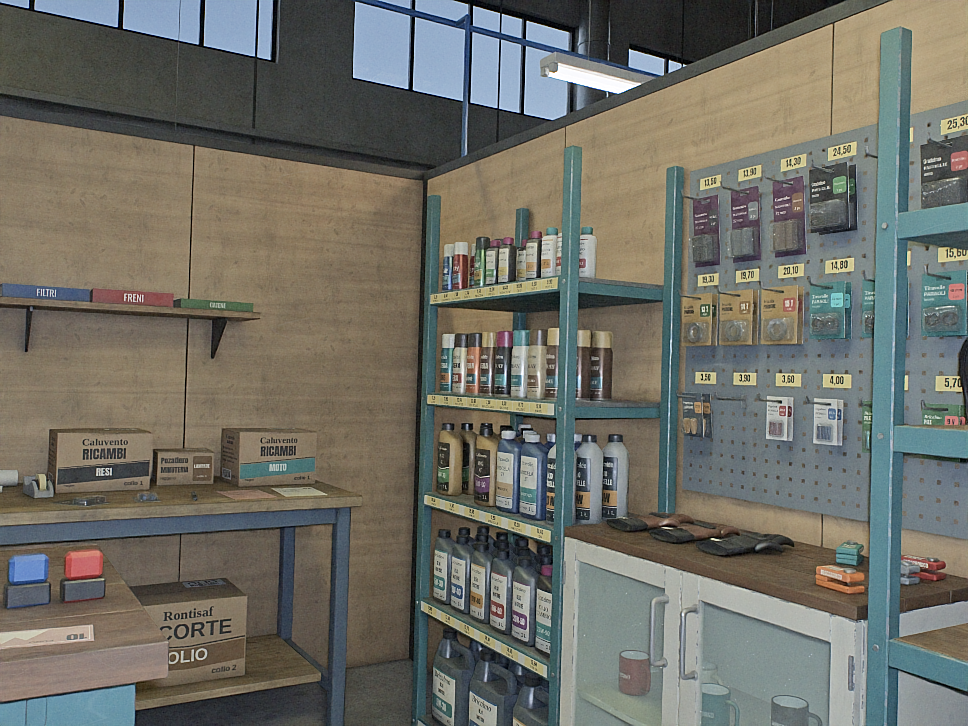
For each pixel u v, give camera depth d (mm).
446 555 2898
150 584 3217
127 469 3033
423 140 8511
